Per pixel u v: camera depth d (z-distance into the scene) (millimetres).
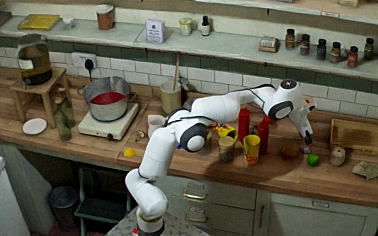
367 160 2390
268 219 2449
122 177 3404
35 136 2628
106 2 2592
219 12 2447
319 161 2403
